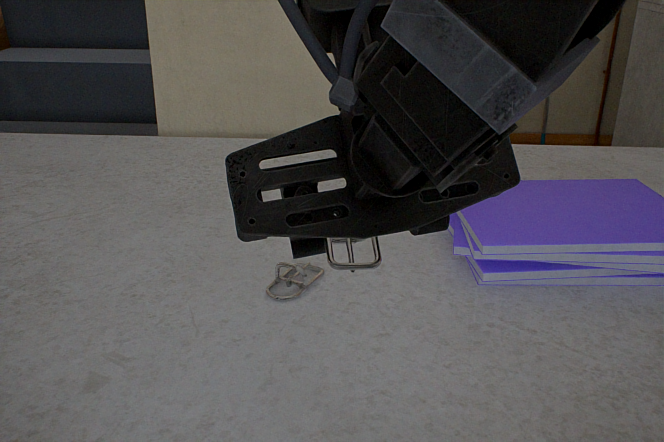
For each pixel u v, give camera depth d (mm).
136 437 413
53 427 421
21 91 2019
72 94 2016
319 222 317
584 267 596
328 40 313
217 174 883
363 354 499
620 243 582
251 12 1041
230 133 1124
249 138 1047
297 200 318
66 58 2029
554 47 170
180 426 423
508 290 593
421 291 590
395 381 468
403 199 326
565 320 546
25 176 870
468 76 190
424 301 573
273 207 316
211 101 1102
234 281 605
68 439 411
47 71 1982
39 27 2187
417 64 203
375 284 601
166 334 522
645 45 2798
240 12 1042
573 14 162
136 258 647
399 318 547
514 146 1017
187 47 1068
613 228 611
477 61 186
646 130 2767
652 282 603
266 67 1075
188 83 1092
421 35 194
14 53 2111
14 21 2181
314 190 348
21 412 434
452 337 521
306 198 319
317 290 590
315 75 1077
